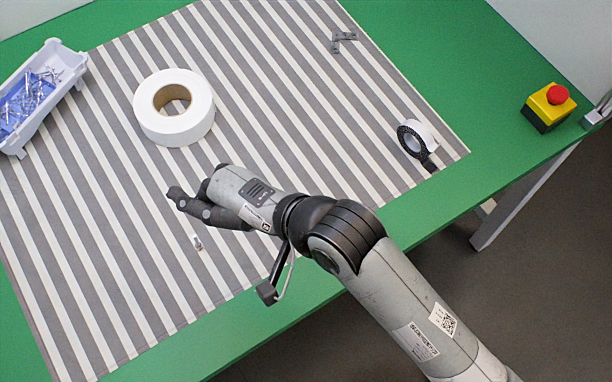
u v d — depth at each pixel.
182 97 1.149
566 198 1.900
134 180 1.077
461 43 1.226
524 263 1.800
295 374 1.649
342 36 1.226
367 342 1.690
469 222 1.861
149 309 0.968
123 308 0.969
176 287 0.985
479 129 1.130
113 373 0.923
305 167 1.090
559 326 1.712
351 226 0.596
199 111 1.080
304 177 1.081
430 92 1.169
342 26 1.245
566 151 1.224
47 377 0.920
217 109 1.148
